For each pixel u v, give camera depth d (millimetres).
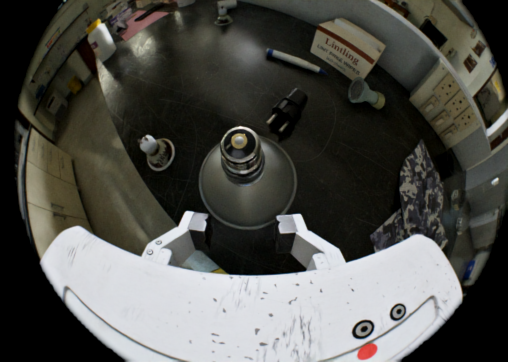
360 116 262
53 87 828
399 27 203
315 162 229
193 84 271
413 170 228
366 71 253
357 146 241
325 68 300
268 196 157
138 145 226
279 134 241
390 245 181
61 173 660
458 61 744
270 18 376
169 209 196
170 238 66
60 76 887
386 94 292
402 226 185
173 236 68
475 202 722
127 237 858
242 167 109
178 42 326
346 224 199
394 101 287
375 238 187
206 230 81
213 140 234
